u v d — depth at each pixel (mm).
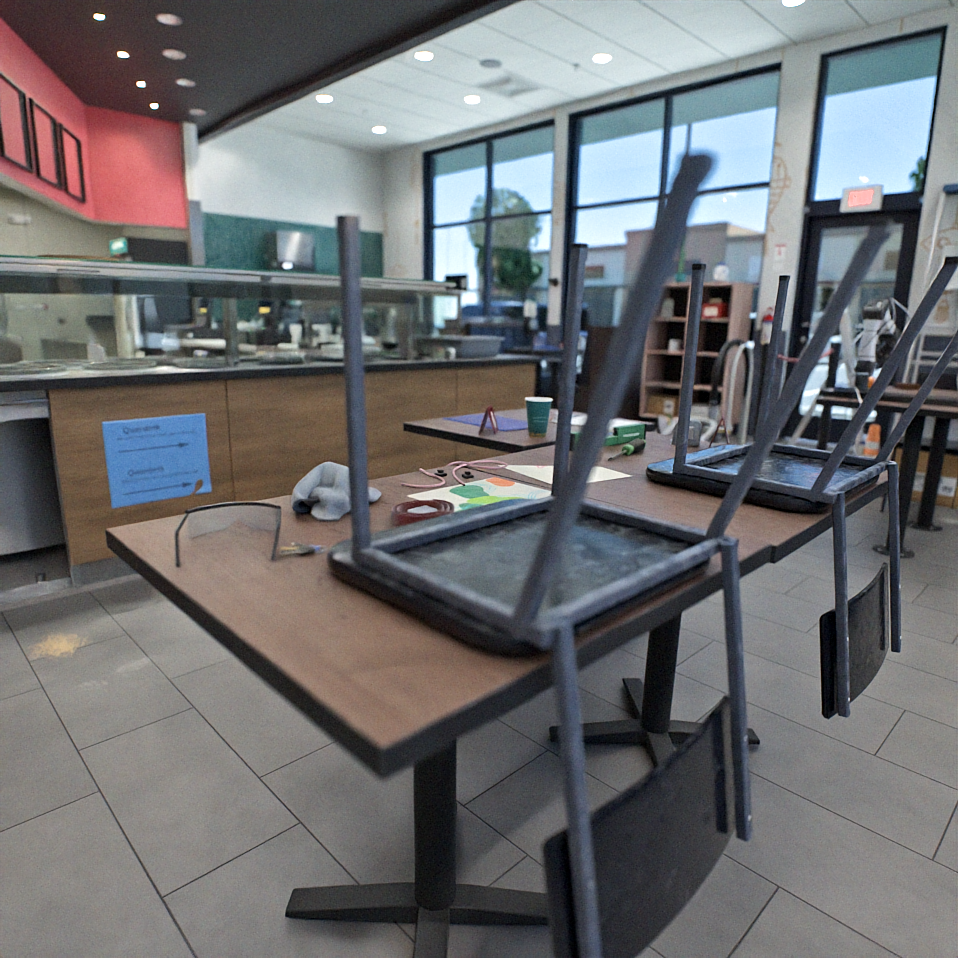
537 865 1350
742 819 923
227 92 6429
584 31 5685
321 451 3344
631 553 893
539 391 7488
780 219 6154
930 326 5167
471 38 5879
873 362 3197
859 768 1656
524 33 5754
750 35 5657
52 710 1842
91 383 2530
